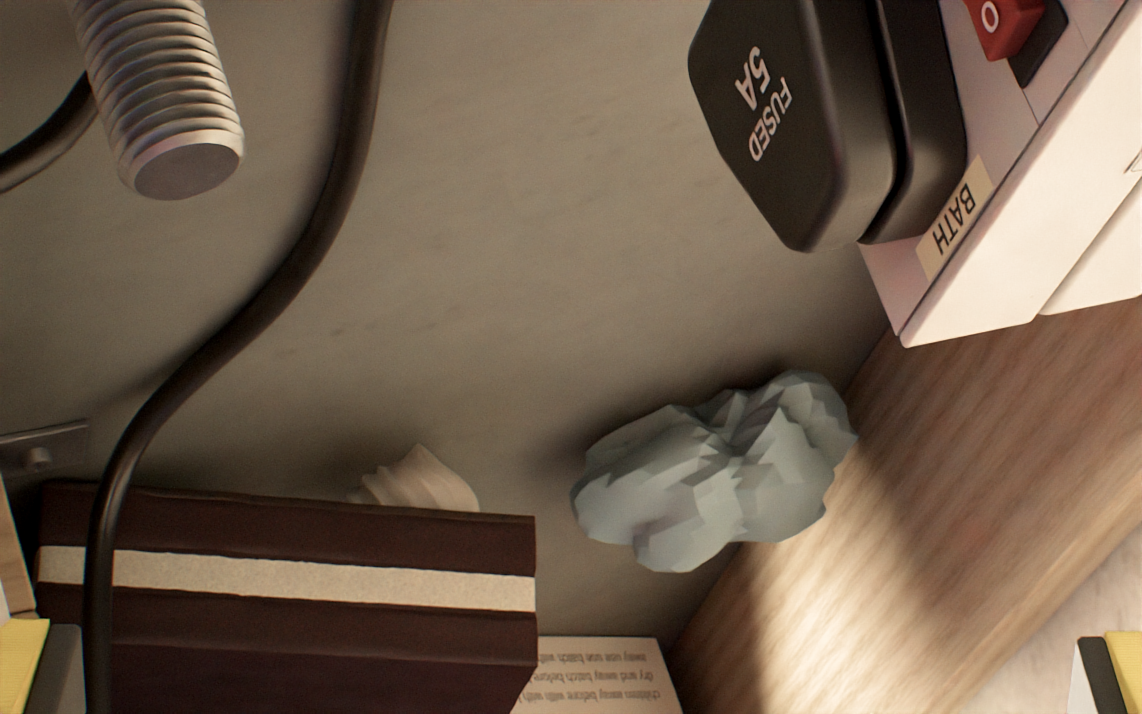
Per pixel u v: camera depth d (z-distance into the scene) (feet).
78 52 1.619
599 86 1.886
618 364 2.326
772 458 2.405
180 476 2.203
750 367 2.441
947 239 1.450
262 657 2.108
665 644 3.079
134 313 1.931
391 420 2.257
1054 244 1.466
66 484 2.111
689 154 2.027
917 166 1.400
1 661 0.558
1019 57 1.345
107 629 1.991
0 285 1.828
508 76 1.828
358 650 2.124
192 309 1.958
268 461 2.240
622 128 1.952
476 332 2.166
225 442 2.177
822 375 2.522
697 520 2.393
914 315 1.502
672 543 2.420
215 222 1.859
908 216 1.437
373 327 2.091
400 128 1.837
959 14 1.398
